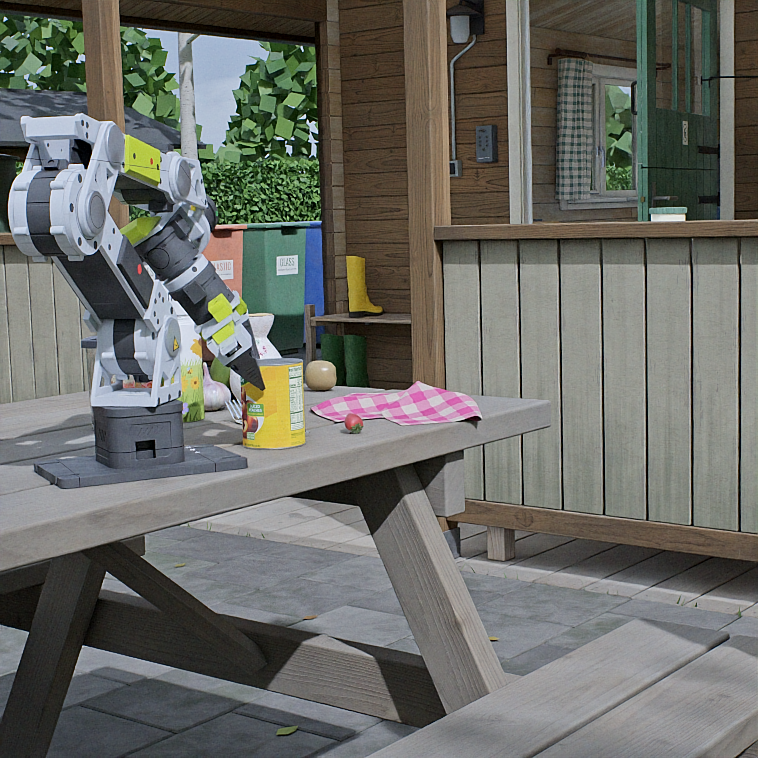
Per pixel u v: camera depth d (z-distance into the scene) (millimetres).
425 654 1886
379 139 7100
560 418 3895
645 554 4184
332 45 7149
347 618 3619
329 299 7294
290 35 7594
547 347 3888
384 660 1992
